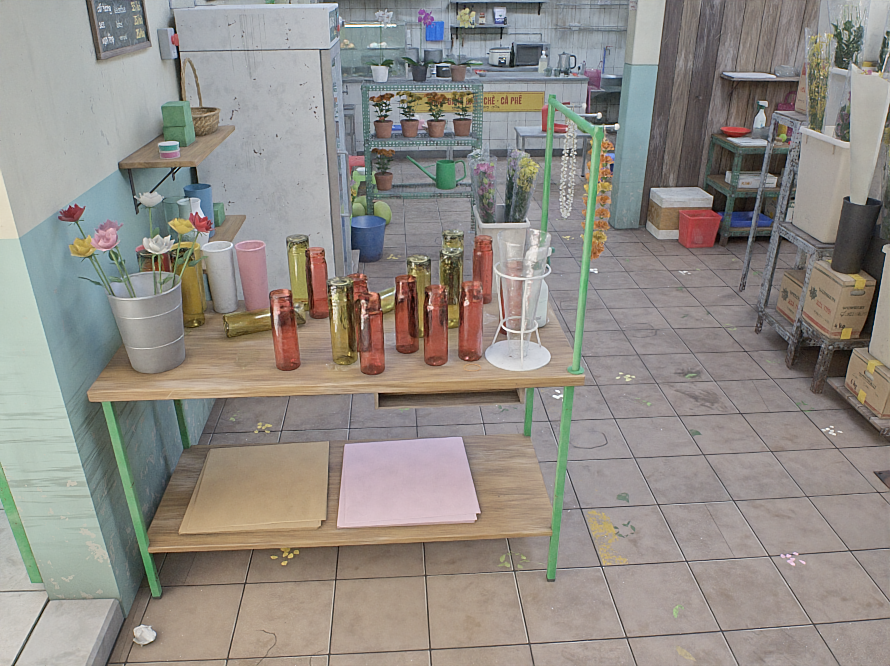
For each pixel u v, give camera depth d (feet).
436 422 10.502
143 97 8.181
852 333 10.798
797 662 6.725
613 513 8.690
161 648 6.892
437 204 20.769
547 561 7.968
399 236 18.157
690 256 16.857
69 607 6.921
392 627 7.147
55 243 5.971
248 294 7.590
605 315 13.860
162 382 6.341
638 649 6.893
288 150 9.893
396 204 20.775
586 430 10.308
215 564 7.920
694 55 16.953
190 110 8.199
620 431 10.297
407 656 6.833
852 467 9.480
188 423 9.612
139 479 7.742
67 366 6.132
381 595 7.526
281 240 10.473
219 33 9.155
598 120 33.102
